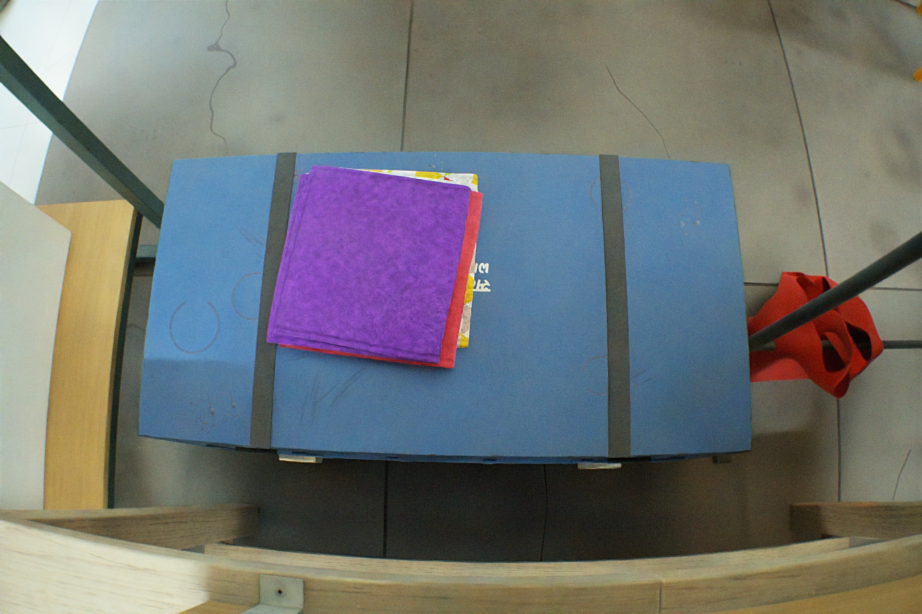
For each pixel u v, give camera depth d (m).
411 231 0.845
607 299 0.843
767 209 1.334
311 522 1.198
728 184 0.882
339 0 1.495
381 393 0.822
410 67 1.436
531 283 0.852
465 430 0.808
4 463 0.842
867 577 0.363
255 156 0.909
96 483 0.956
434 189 0.859
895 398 1.220
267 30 1.479
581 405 0.812
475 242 0.849
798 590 0.365
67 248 1.052
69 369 1.005
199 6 1.512
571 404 0.813
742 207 1.336
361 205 0.856
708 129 1.384
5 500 0.832
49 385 0.995
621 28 1.456
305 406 0.820
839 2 1.490
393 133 1.394
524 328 0.838
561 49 1.441
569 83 1.417
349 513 1.202
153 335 0.847
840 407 1.222
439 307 0.816
